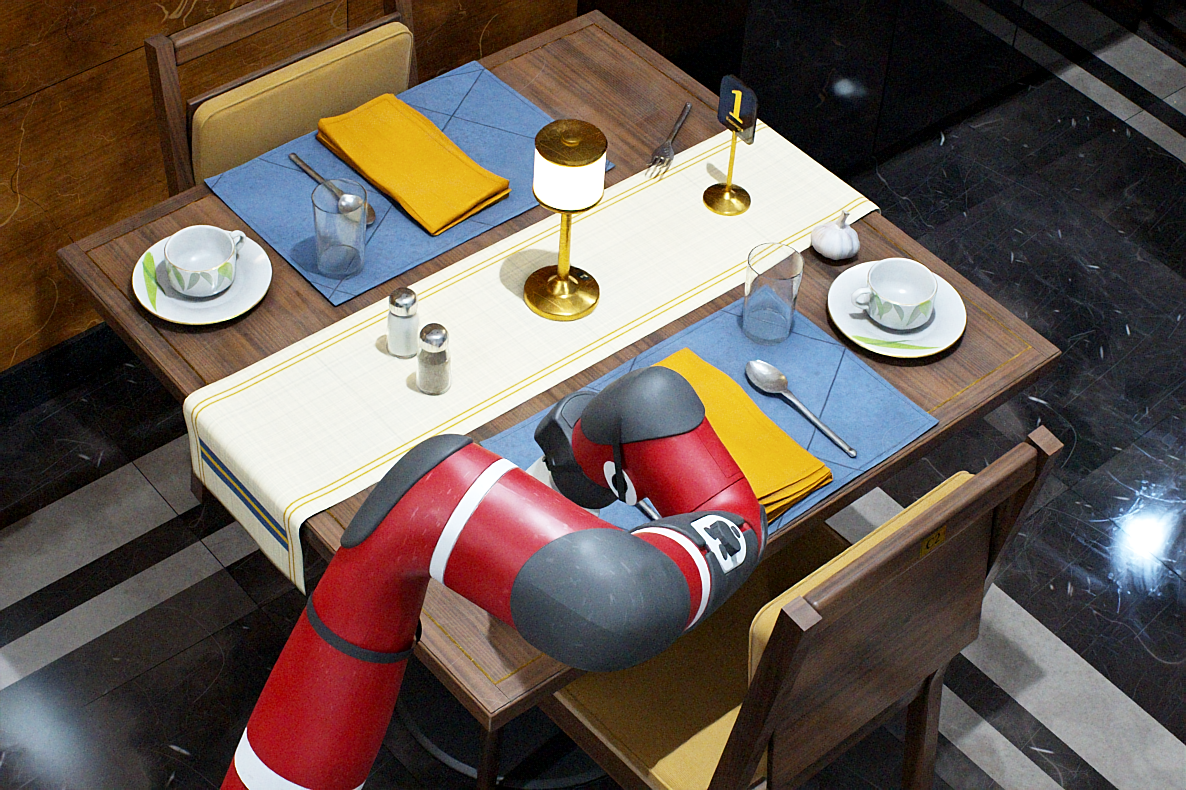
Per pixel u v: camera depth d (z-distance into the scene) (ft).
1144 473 11.313
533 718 9.796
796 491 7.625
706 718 8.033
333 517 7.481
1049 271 12.500
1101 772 9.833
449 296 8.353
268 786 5.319
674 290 8.454
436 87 9.345
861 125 12.588
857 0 11.777
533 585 4.879
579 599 4.846
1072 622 10.515
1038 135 13.489
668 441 6.171
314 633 5.168
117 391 11.320
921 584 7.564
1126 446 11.457
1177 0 14.091
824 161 12.542
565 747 9.714
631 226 8.728
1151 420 11.619
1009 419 11.560
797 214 8.849
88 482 10.824
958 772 9.805
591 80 9.459
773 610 7.123
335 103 9.449
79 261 8.392
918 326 8.287
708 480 6.163
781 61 11.626
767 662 6.968
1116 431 11.539
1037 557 10.827
